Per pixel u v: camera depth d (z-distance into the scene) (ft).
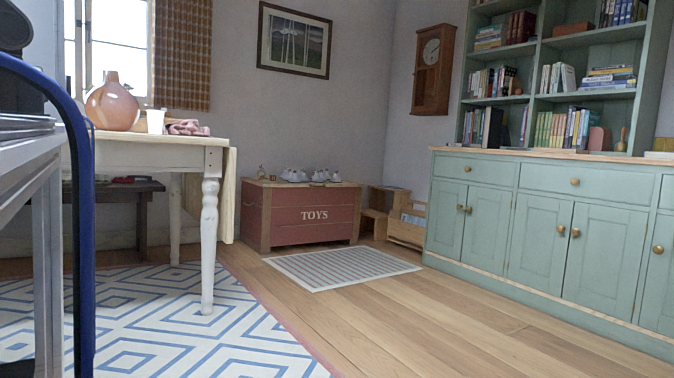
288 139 10.077
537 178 6.453
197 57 8.291
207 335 4.897
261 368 4.280
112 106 4.671
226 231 5.250
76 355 0.390
